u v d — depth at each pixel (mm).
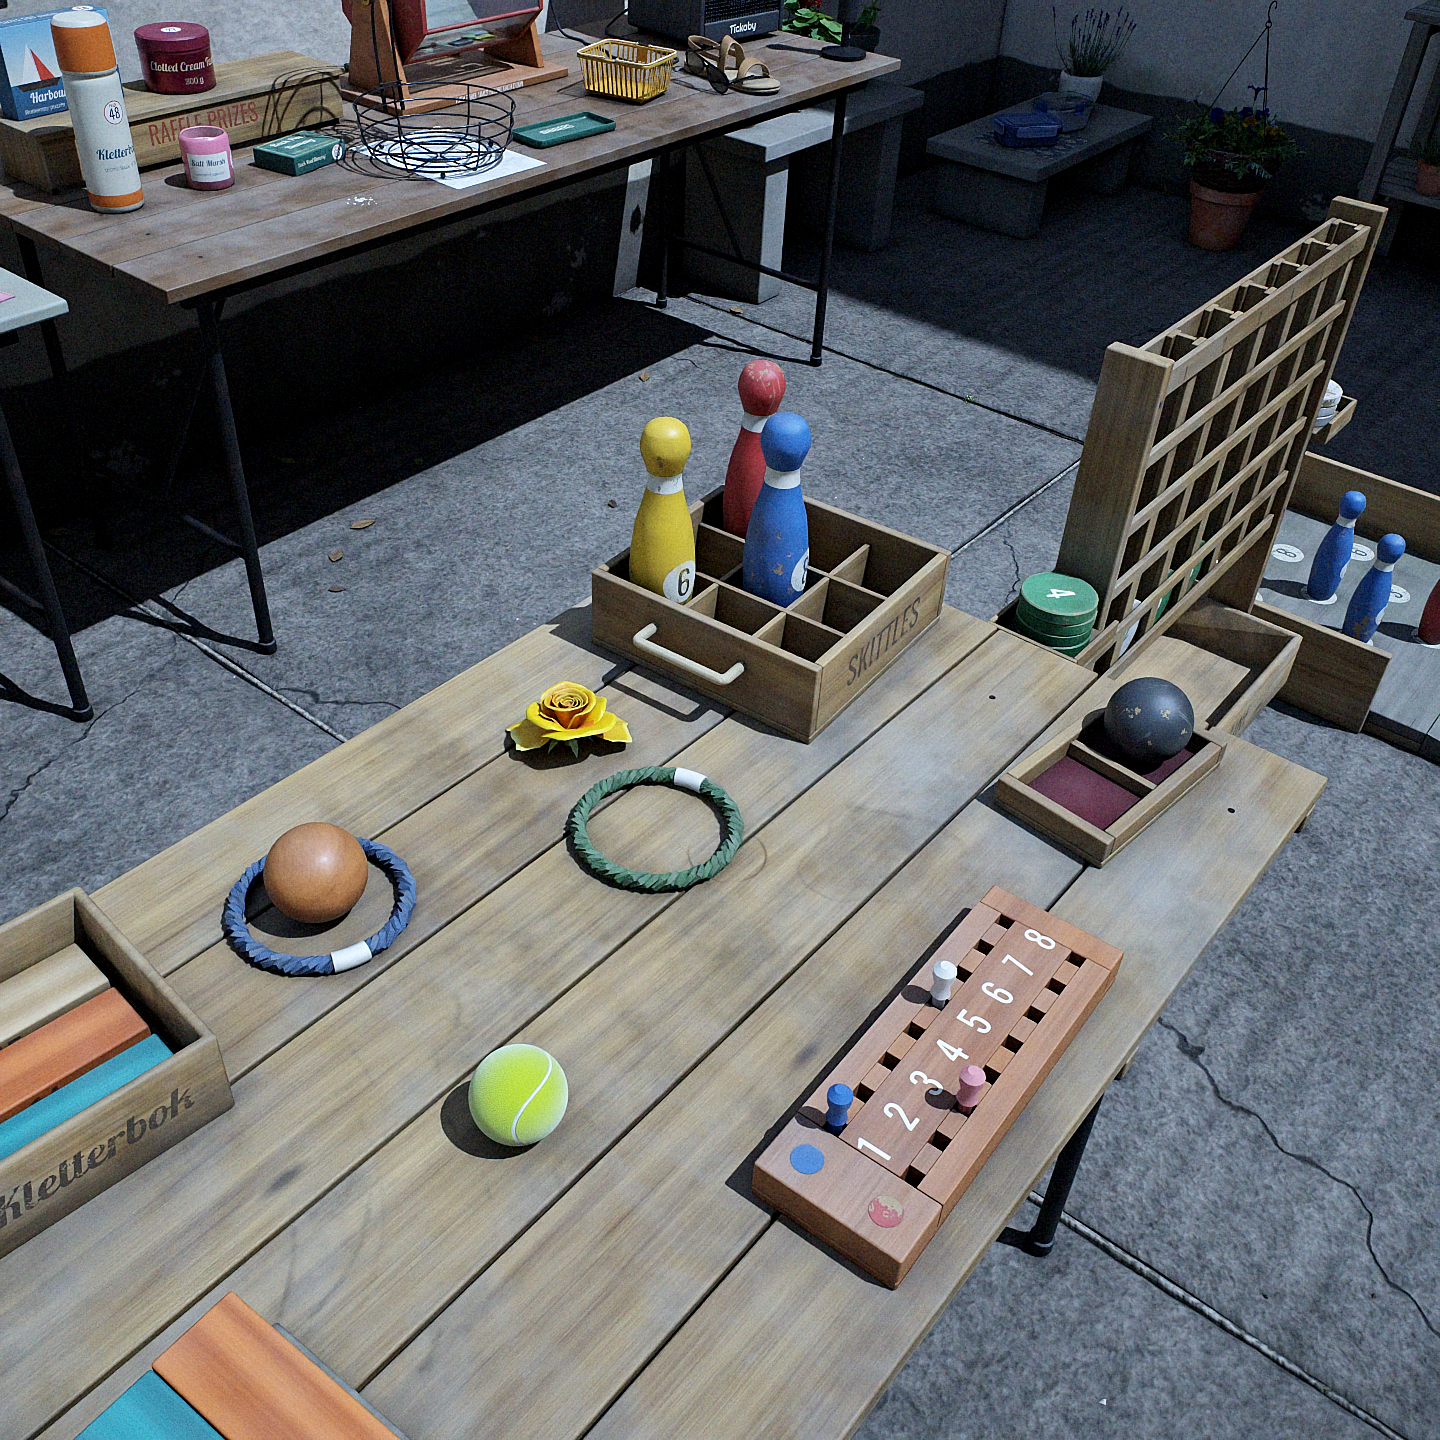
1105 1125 1867
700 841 1190
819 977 1078
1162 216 4696
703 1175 939
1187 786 1252
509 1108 909
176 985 1045
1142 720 1231
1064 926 1085
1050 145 4432
